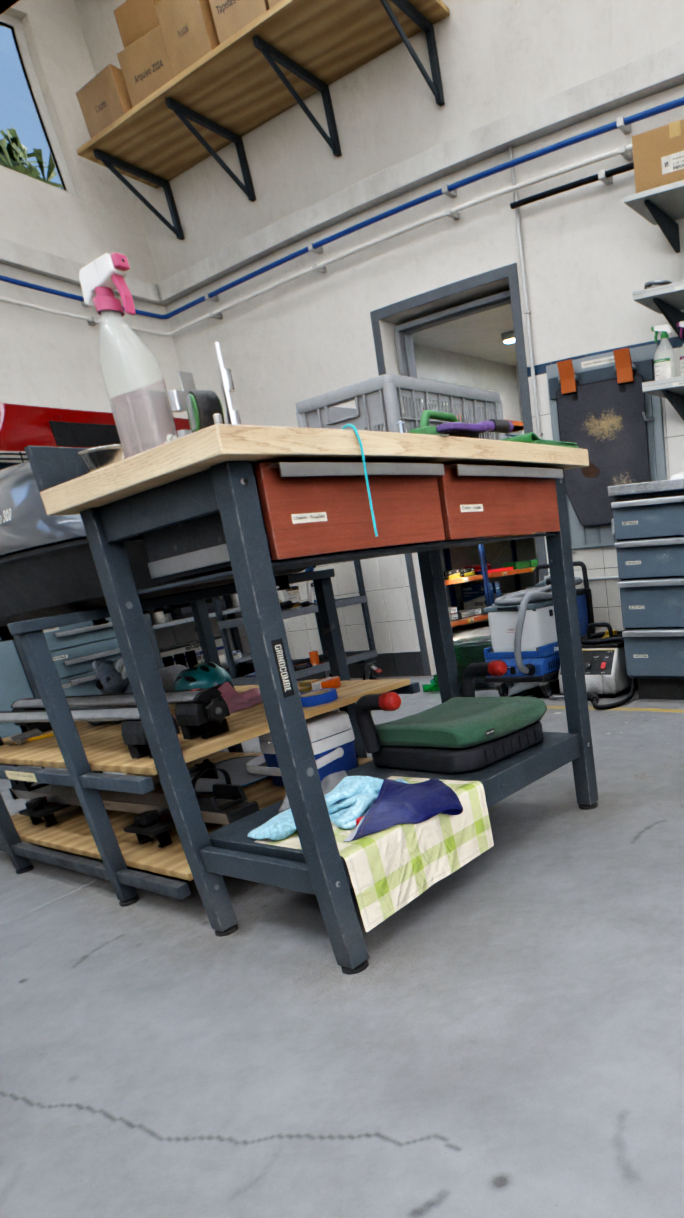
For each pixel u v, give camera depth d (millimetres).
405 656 4396
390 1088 1007
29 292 3337
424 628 4251
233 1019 1175
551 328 3142
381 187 3051
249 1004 1216
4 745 1904
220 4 2685
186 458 874
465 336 5817
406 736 1645
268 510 969
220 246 3595
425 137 2921
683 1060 1034
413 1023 1147
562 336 3142
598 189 2765
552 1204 814
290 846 1302
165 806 1687
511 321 5559
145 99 2965
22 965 1386
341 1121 947
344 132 3048
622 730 2733
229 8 2678
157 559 1133
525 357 3252
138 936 1478
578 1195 825
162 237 3718
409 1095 993
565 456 1539
